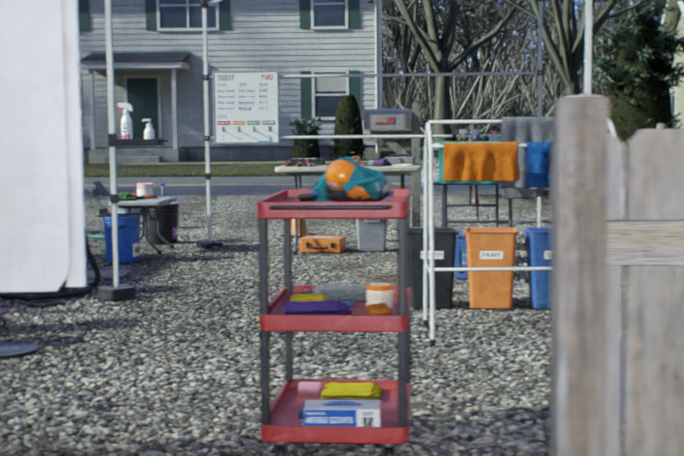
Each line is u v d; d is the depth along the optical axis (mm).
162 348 5464
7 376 4896
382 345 5504
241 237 10783
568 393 2048
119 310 6573
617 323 2158
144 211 9388
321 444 3788
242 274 8112
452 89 48299
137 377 4844
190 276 8042
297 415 3649
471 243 6448
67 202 2574
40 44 2539
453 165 5436
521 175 5614
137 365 5082
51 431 4022
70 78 2568
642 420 2171
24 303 6796
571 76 26670
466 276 7716
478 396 4458
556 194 2040
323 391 3861
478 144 5441
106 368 5038
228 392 4568
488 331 5812
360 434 3392
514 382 4656
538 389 4565
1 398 4519
